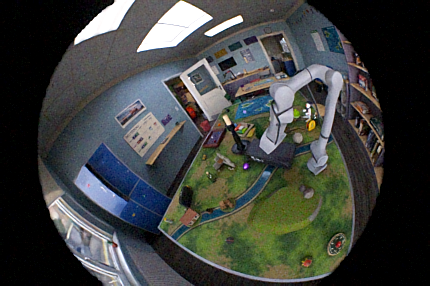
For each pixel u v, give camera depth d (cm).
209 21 120.0
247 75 329.8
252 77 329.9
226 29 191.1
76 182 54.6
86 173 67.3
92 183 73.1
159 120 229.5
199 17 107.6
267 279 14.4
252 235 35.9
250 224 40.1
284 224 29.2
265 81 226.8
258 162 65.3
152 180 198.9
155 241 138.0
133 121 178.2
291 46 194.6
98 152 92.5
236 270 24.4
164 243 129.7
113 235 73.5
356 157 50.1
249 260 26.5
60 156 44.7
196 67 271.4
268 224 33.6
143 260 62.4
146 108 201.7
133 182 131.3
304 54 176.0
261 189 51.5
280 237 28.2
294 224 26.6
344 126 87.5
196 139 323.0
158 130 223.6
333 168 30.2
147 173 192.7
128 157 164.8
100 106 117.4
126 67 128.6
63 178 44.6
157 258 85.9
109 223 95.6
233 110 145.2
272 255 23.5
